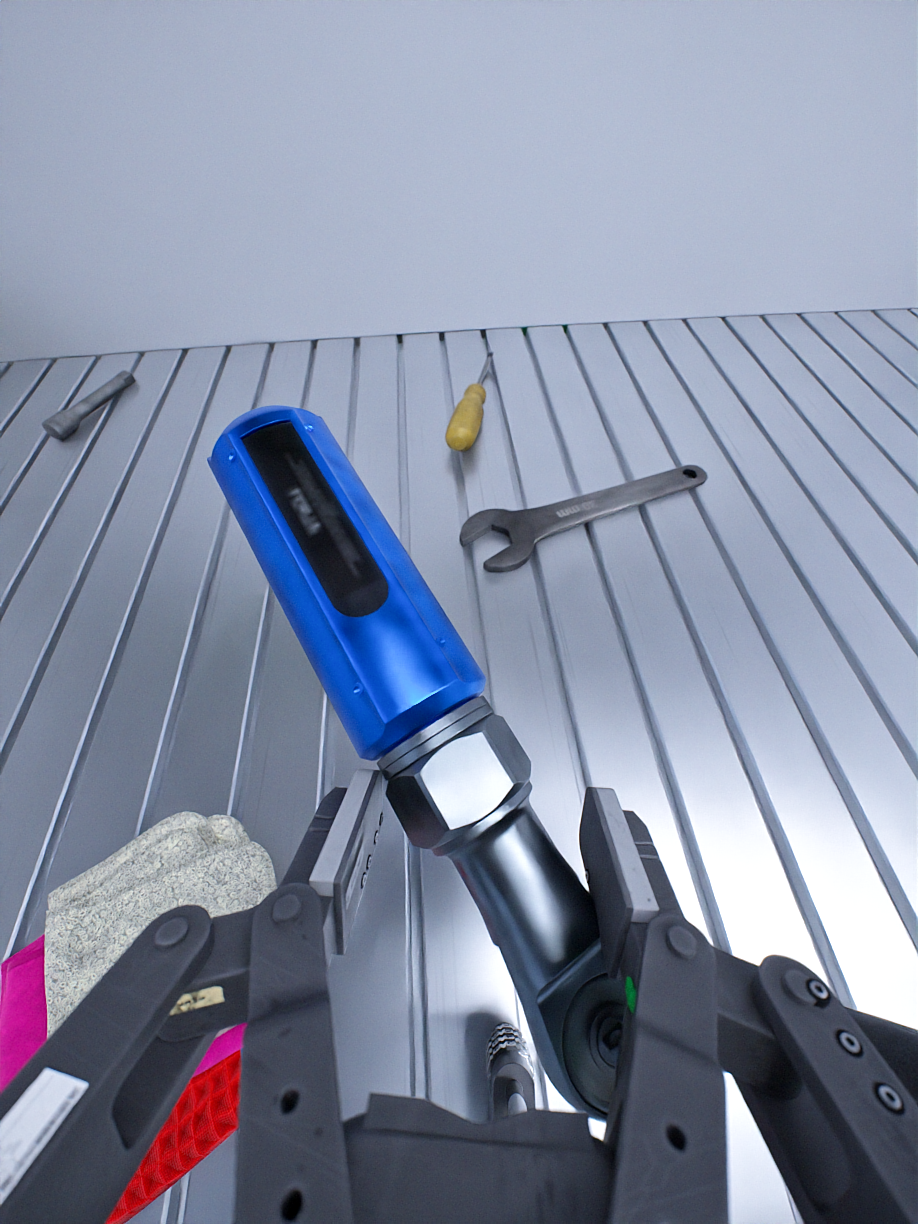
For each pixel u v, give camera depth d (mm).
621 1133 55
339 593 117
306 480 128
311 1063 58
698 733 321
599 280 587
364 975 249
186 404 537
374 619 115
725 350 594
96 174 451
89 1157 58
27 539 424
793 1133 71
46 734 323
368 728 112
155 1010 67
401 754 111
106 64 390
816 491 451
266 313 580
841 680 342
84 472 474
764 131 474
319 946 77
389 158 465
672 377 560
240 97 417
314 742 319
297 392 548
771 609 376
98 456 487
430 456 483
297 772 308
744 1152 211
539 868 108
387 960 253
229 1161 211
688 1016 70
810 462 475
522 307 606
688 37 412
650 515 435
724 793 299
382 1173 53
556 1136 58
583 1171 54
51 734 323
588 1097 94
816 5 401
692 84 439
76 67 390
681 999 73
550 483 459
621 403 532
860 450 485
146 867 266
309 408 530
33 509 445
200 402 539
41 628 371
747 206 532
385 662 111
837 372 566
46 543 421
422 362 582
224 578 397
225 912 249
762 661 351
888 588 387
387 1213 50
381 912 265
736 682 342
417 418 518
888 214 551
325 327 602
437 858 280
